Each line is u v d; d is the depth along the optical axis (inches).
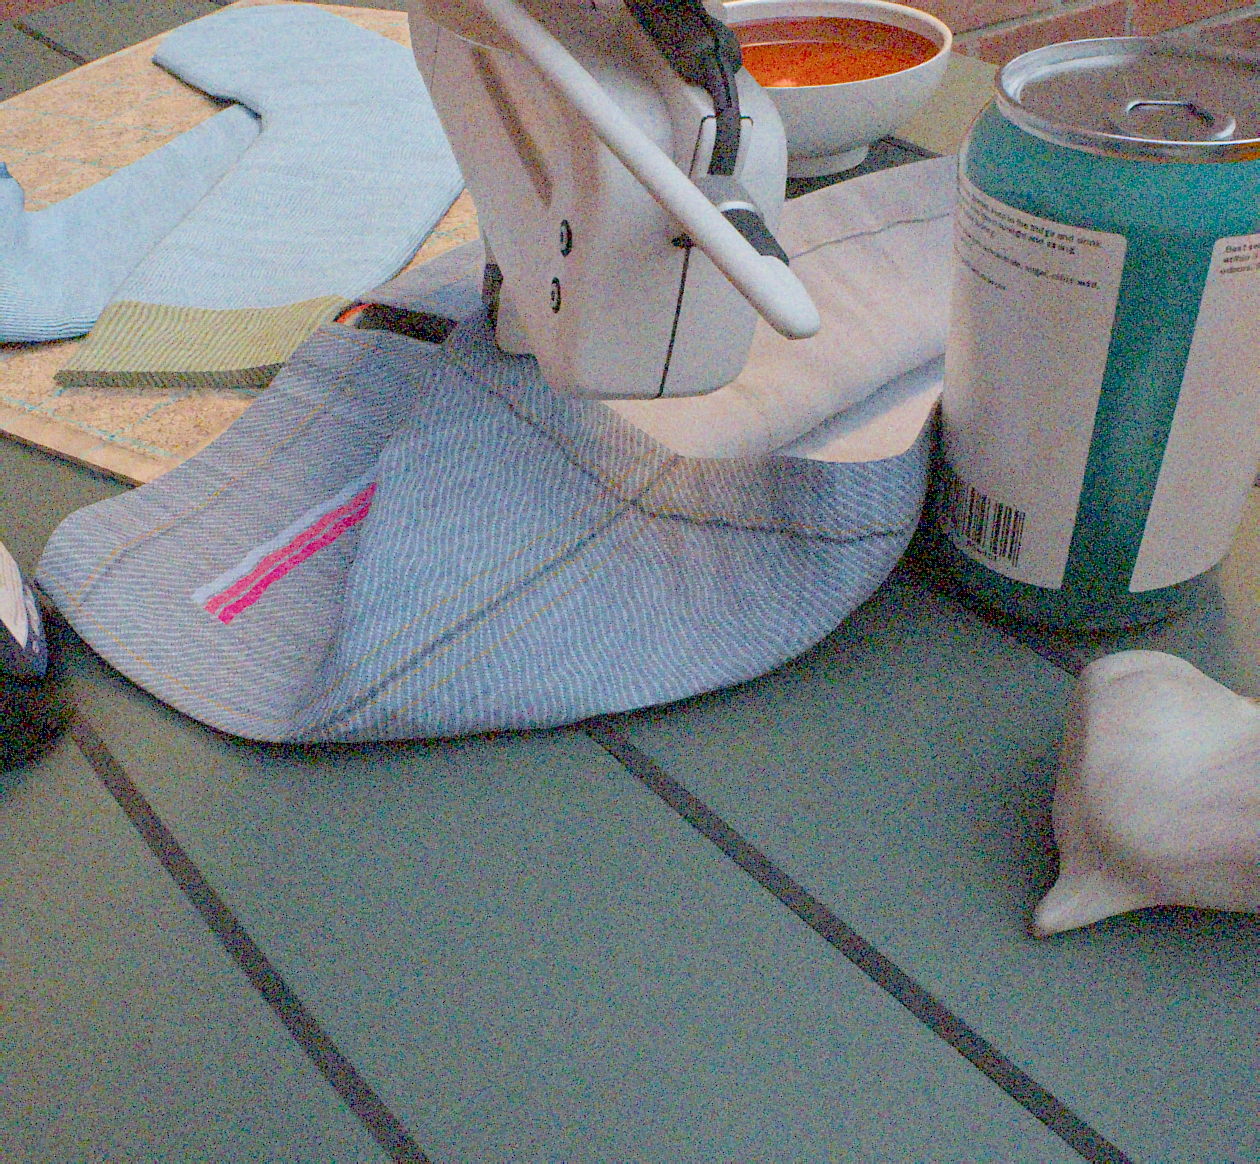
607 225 9.68
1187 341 9.60
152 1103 9.95
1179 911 10.54
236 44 25.38
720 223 8.38
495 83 12.30
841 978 10.37
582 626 12.57
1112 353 9.79
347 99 21.90
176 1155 9.61
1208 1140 9.10
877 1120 9.47
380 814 11.91
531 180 10.99
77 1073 10.17
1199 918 10.47
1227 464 10.85
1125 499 10.97
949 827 11.35
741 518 12.54
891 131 19.25
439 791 12.05
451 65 13.56
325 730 11.90
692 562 12.76
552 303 10.57
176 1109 9.90
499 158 11.94
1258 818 9.10
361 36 24.97
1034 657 12.68
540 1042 10.16
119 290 17.94
